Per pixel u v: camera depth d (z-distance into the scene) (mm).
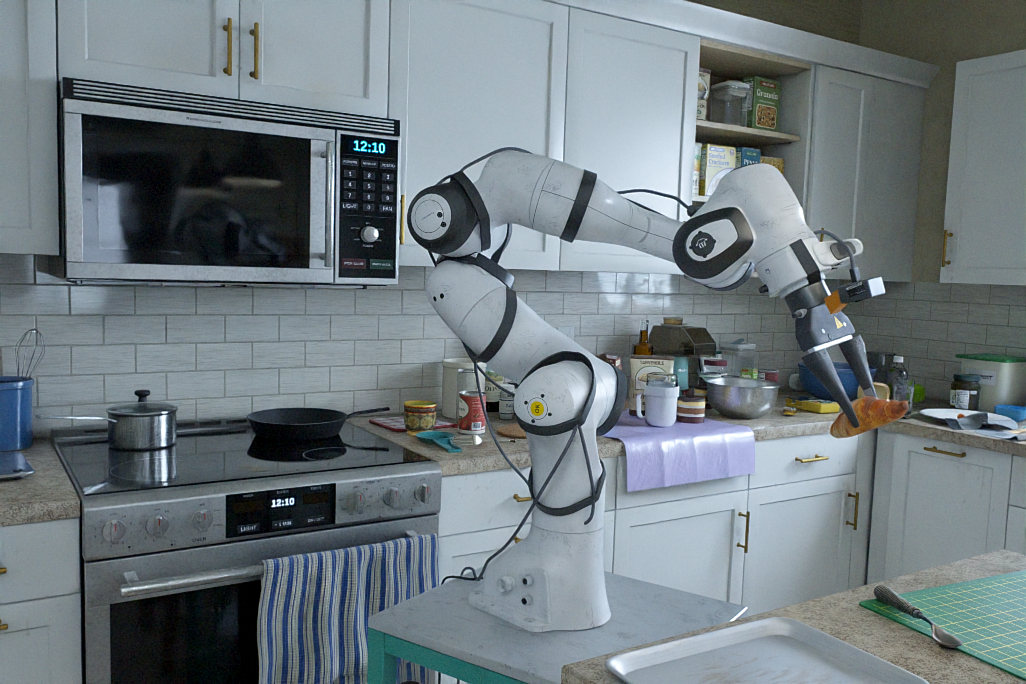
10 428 2016
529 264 2528
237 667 2343
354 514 1934
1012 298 3175
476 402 2385
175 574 1744
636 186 2722
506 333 1294
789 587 2829
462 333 1338
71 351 2201
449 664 1218
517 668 1151
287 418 2430
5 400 2004
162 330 2311
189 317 2345
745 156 3085
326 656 1841
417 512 2018
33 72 1824
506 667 1160
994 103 2906
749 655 1059
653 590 1447
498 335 1291
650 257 2769
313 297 2523
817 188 3159
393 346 2673
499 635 1251
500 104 2435
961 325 3338
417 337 2714
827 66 3125
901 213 3439
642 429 2566
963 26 3313
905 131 3402
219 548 1786
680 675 1001
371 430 2422
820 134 3139
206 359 2379
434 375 2758
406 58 2264
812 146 3141
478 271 1351
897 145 3384
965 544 2710
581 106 2582
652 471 2405
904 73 3325
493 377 2770
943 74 3384
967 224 2993
